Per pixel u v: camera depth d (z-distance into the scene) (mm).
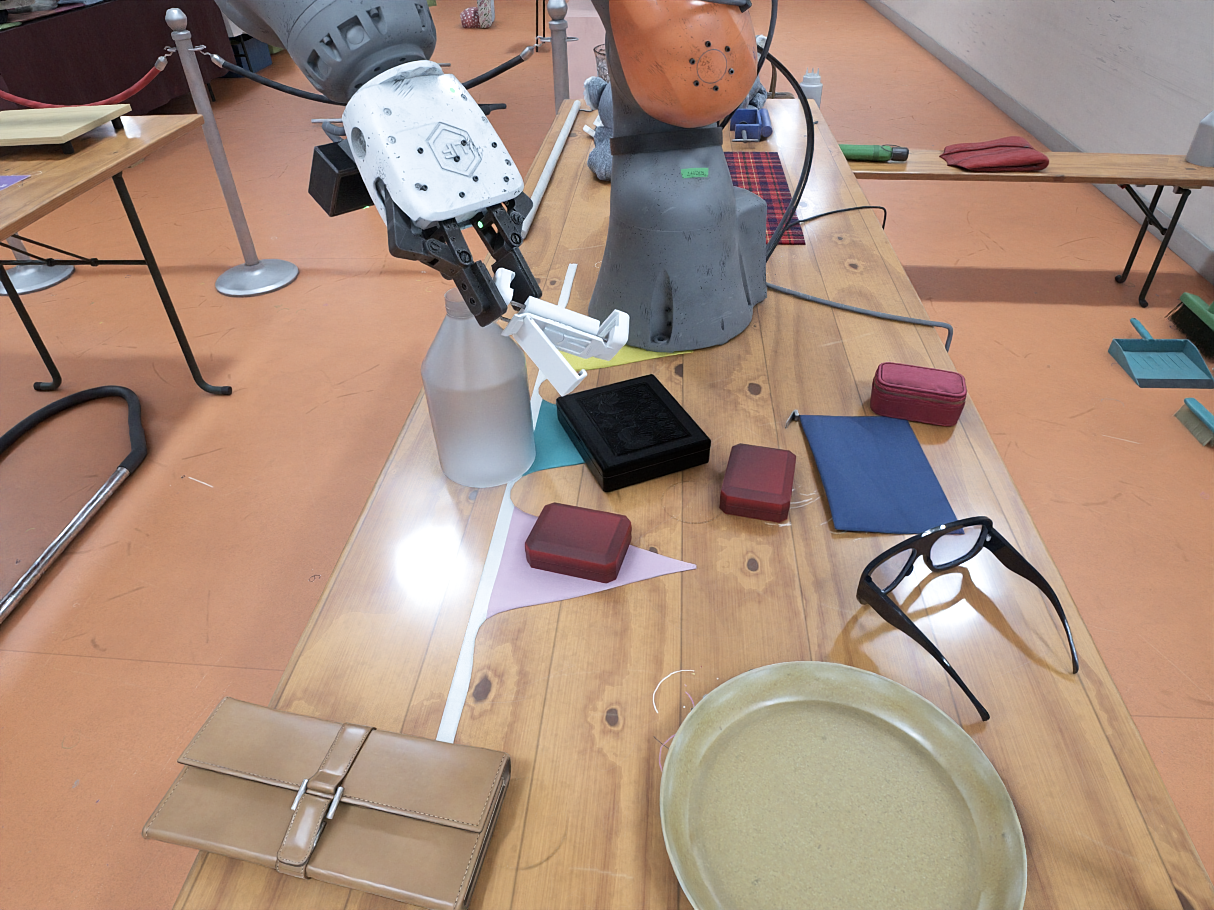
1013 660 639
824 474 820
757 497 769
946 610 684
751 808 539
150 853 1269
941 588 704
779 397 955
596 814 546
